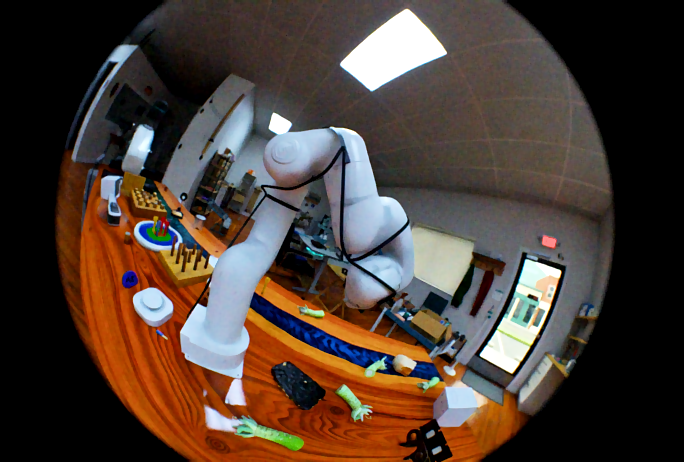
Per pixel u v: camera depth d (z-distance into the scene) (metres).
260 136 5.200
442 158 2.250
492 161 1.501
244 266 0.205
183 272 0.340
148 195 0.495
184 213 0.779
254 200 5.614
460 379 0.954
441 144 1.966
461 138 1.591
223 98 2.003
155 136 2.657
